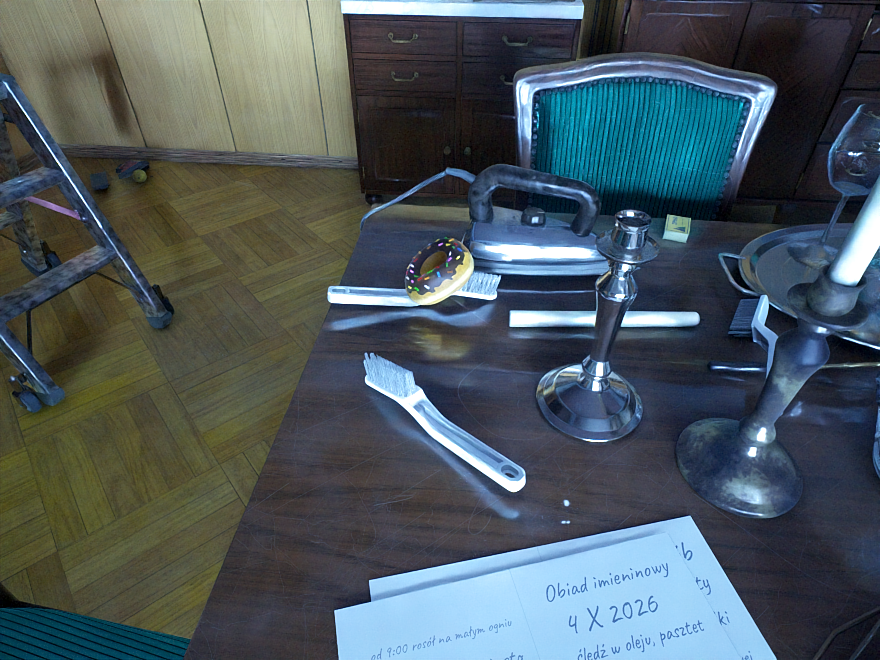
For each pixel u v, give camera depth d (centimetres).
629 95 98.5
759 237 86.4
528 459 57.2
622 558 49.1
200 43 255.4
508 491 54.4
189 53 258.8
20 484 145.2
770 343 65.0
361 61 214.2
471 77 213.7
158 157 292.9
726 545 50.2
